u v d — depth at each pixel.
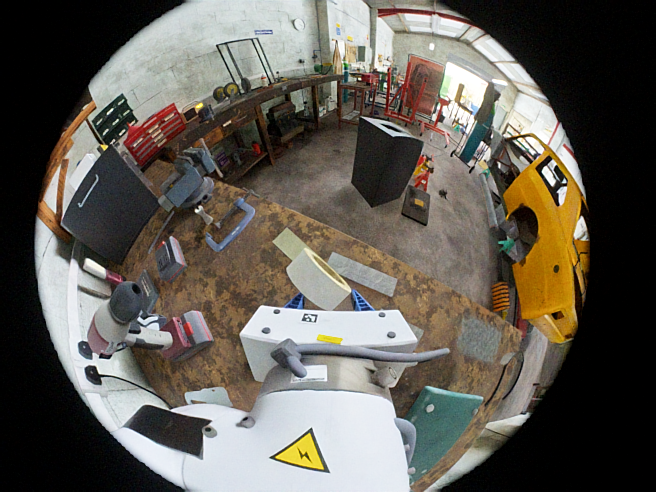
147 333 0.151
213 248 0.355
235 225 0.396
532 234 0.611
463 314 0.249
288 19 0.700
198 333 0.240
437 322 0.254
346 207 1.521
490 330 0.210
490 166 1.471
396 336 0.088
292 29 0.927
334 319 0.114
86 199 0.150
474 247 1.220
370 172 1.250
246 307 0.301
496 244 1.196
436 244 1.279
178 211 0.452
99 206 0.216
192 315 0.258
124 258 0.380
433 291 0.285
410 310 0.275
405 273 0.310
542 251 0.377
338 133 2.256
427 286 0.292
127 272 0.355
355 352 0.071
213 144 1.083
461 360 0.200
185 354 0.217
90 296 0.180
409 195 1.521
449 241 1.280
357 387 0.050
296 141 2.187
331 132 2.282
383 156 1.003
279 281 0.323
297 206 1.564
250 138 2.004
